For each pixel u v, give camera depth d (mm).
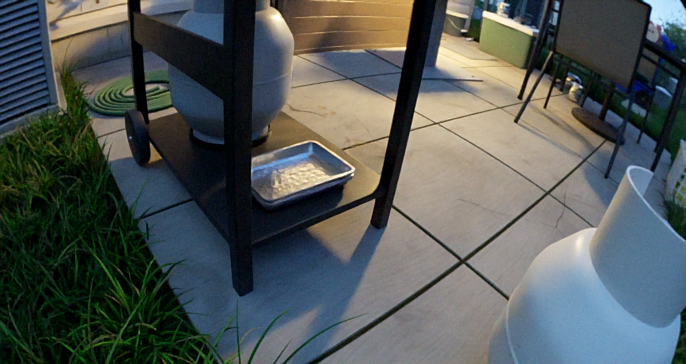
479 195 1110
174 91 829
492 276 850
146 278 708
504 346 499
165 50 667
